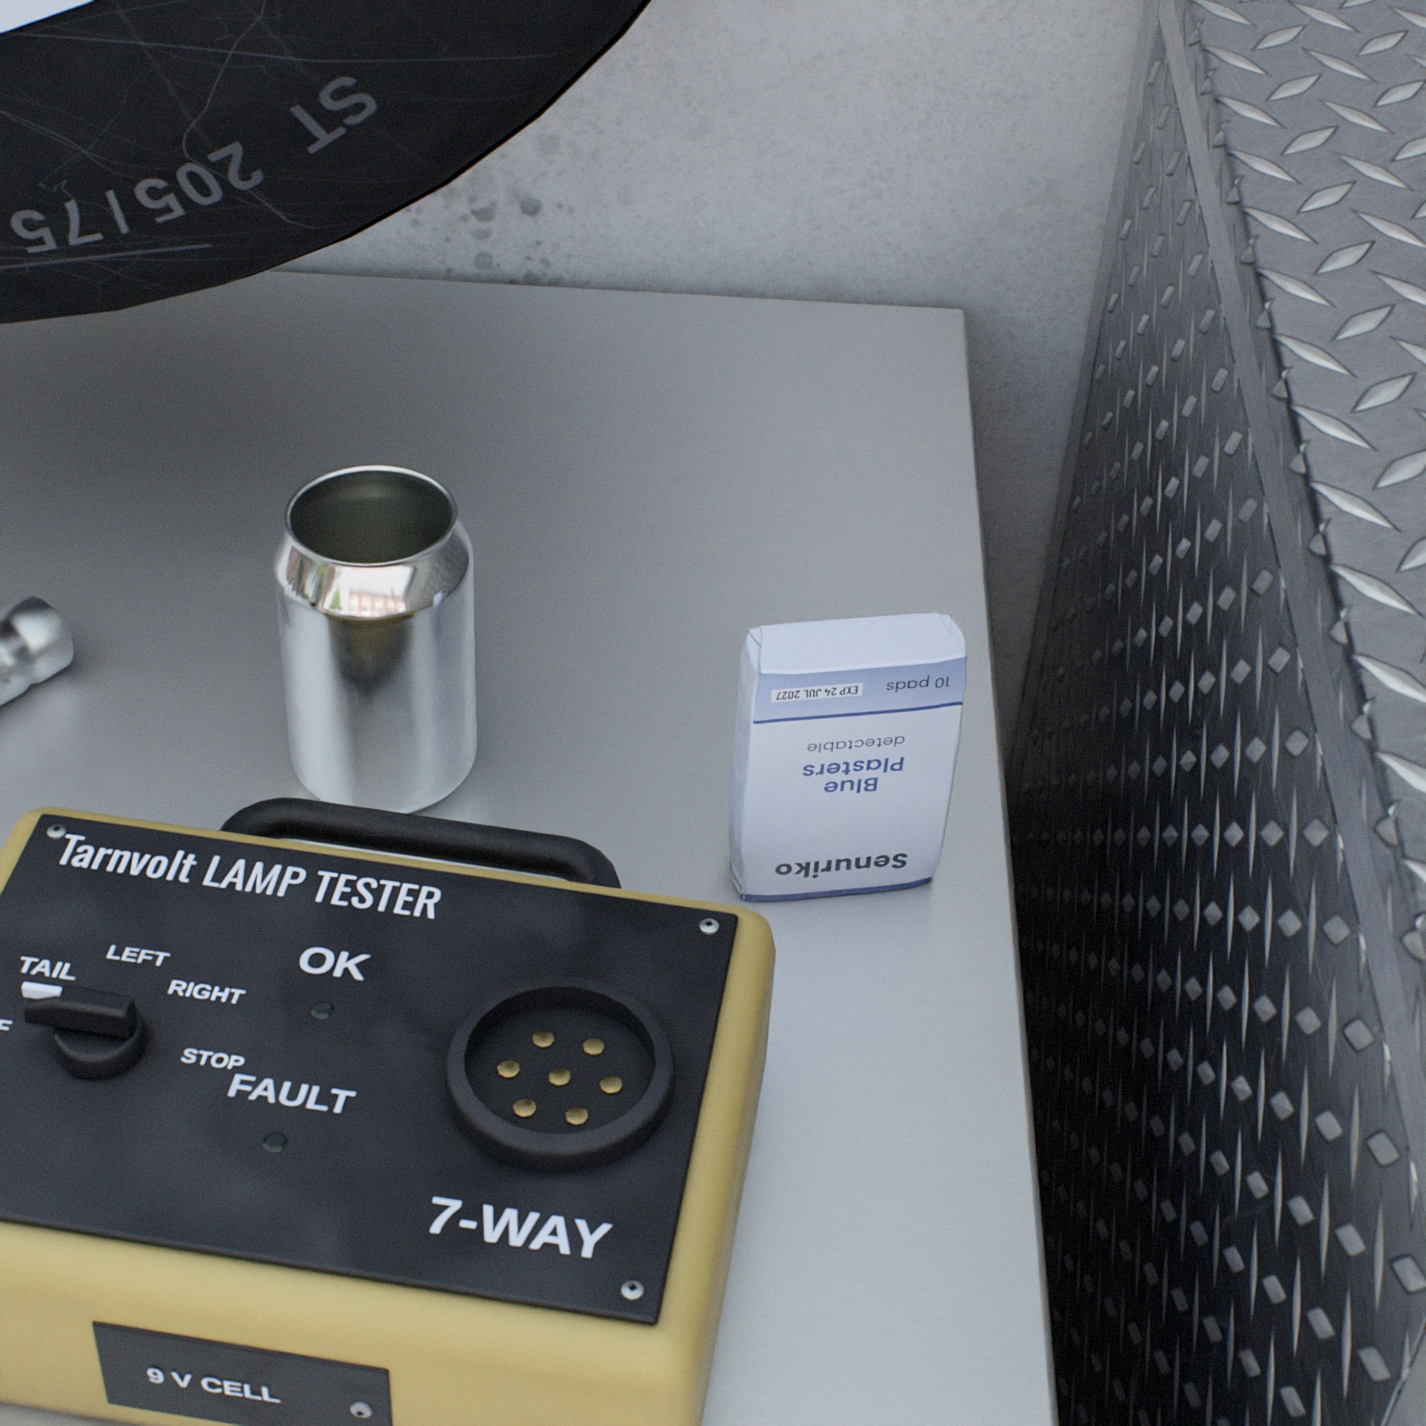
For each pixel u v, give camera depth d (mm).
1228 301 839
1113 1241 956
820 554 1004
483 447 1048
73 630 951
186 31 815
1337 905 658
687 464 1045
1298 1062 690
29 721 912
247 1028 708
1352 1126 632
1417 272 767
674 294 1141
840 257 1153
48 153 841
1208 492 855
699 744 918
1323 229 784
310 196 855
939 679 803
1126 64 1085
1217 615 829
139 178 846
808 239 1148
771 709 799
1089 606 1098
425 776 866
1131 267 1036
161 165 842
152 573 978
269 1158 674
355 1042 706
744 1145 723
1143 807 943
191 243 869
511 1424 661
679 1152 682
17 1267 654
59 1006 688
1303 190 801
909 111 1103
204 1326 654
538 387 1082
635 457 1047
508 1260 653
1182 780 872
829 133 1112
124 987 717
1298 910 699
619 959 733
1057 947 1136
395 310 1122
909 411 1080
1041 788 1215
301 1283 650
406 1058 702
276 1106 688
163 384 1072
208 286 893
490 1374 647
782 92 1099
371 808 821
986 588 993
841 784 827
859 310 1137
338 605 813
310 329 1108
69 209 855
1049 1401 719
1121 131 1106
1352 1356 621
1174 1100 856
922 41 1081
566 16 811
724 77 1095
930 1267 751
